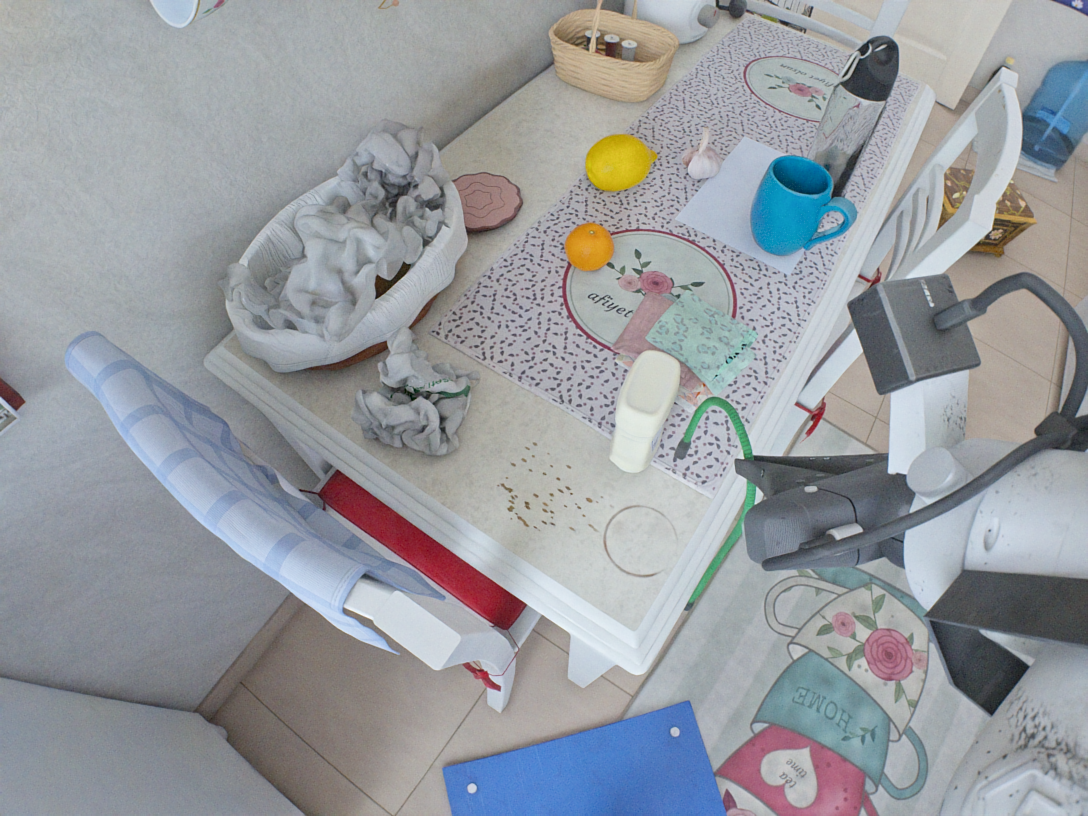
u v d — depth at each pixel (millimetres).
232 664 1122
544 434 631
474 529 580
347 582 379
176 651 941
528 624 817
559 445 625
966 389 230
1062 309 182
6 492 539
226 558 955
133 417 438
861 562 249
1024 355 1622
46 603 647
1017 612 153
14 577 588
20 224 439
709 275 743
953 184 1679
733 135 891
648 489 602
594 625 545
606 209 799
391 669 1199
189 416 546
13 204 424
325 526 634
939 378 224
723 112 922
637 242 769
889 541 241
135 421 436
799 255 764
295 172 695
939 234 637
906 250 865
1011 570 170
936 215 816
